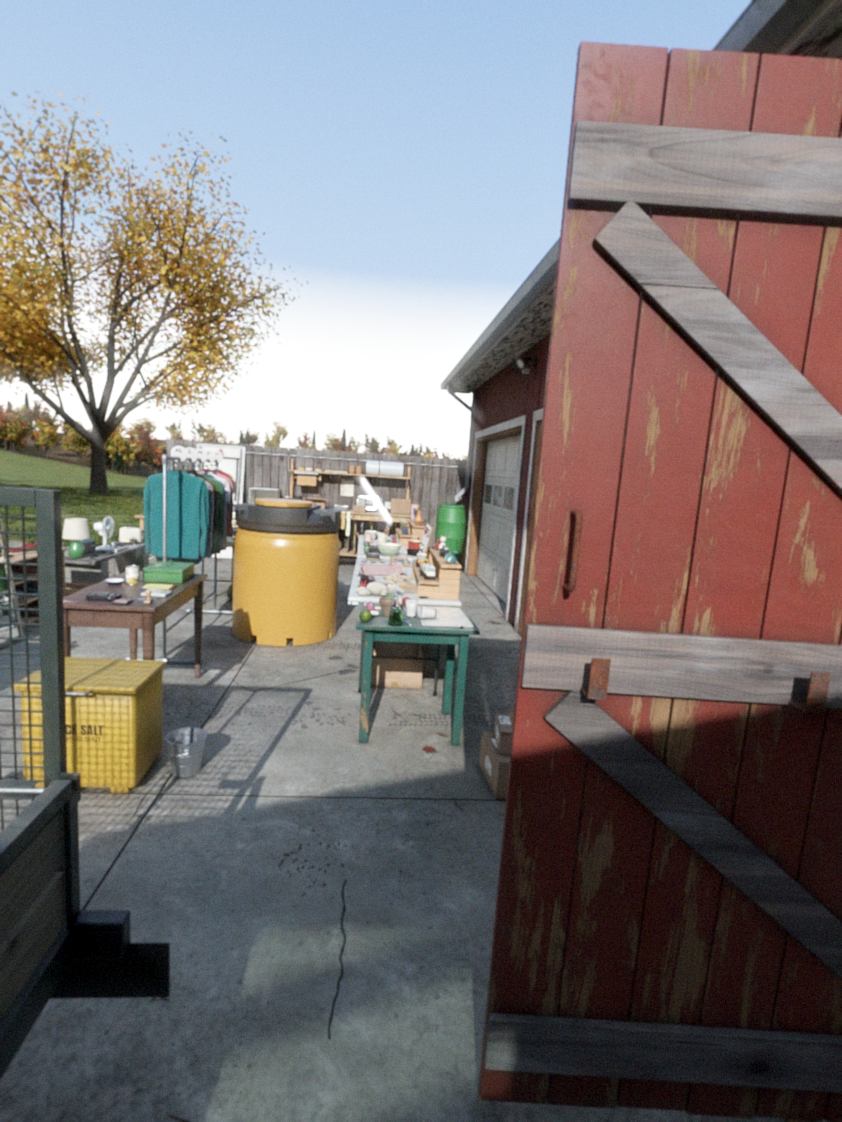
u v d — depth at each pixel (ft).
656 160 3.690
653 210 3.800
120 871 7.309
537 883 4.511
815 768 4.358
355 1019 5.557
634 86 3.694
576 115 3.721
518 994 4.655
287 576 16.474
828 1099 4.789
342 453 31.722
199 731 9.947
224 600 21.724
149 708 9.357
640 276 3.793
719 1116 4.911
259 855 7.780
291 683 13.955
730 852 4.385
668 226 3.813
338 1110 4.761
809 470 4.036
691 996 4.646
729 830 4.359
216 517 16.066
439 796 9.497
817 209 3.725
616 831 4.443
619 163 3.694
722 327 3.836
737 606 4.180
